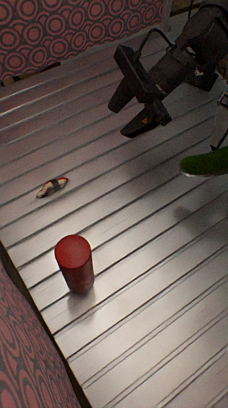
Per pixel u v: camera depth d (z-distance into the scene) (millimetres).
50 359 455
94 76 941
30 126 830
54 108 873
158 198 749
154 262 673
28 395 264
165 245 693
